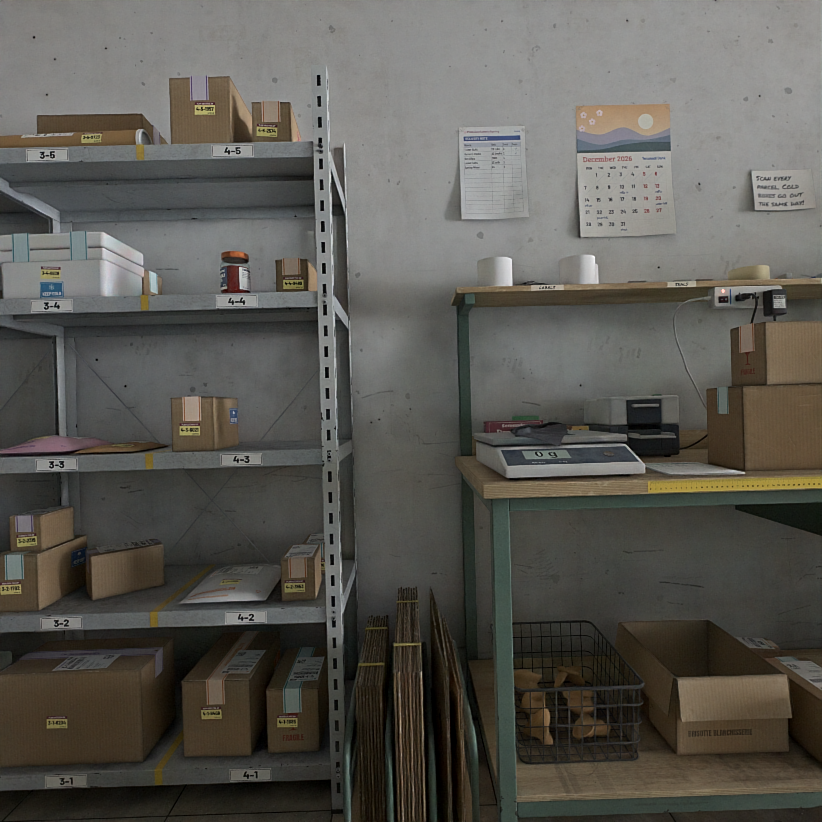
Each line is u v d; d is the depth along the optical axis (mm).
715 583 1698
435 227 1685
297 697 1323
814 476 1033
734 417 1145
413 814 1090
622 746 1205
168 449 1410
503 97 1686
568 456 1098
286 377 1682
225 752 1316
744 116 1694
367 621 1688
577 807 1063
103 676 1300
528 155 1687
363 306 1684
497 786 1083
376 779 1178
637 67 1690
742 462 1120
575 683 1449
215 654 1459
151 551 1451
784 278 1509
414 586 1689
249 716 1315
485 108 1685
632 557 1695
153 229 1676
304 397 1683
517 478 1085
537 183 1688
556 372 1691
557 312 1690
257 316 1569
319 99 1269
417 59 1683
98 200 1578
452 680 1249
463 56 1684
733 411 1148
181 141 1300
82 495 1677
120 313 1446
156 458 1272
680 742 1168
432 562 1689
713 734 1169
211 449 1308
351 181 1682
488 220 1687
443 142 1684
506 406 1690
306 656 1494
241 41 1677
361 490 1686
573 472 1061
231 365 1680
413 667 1120
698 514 1697
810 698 1156
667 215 1679
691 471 1108
